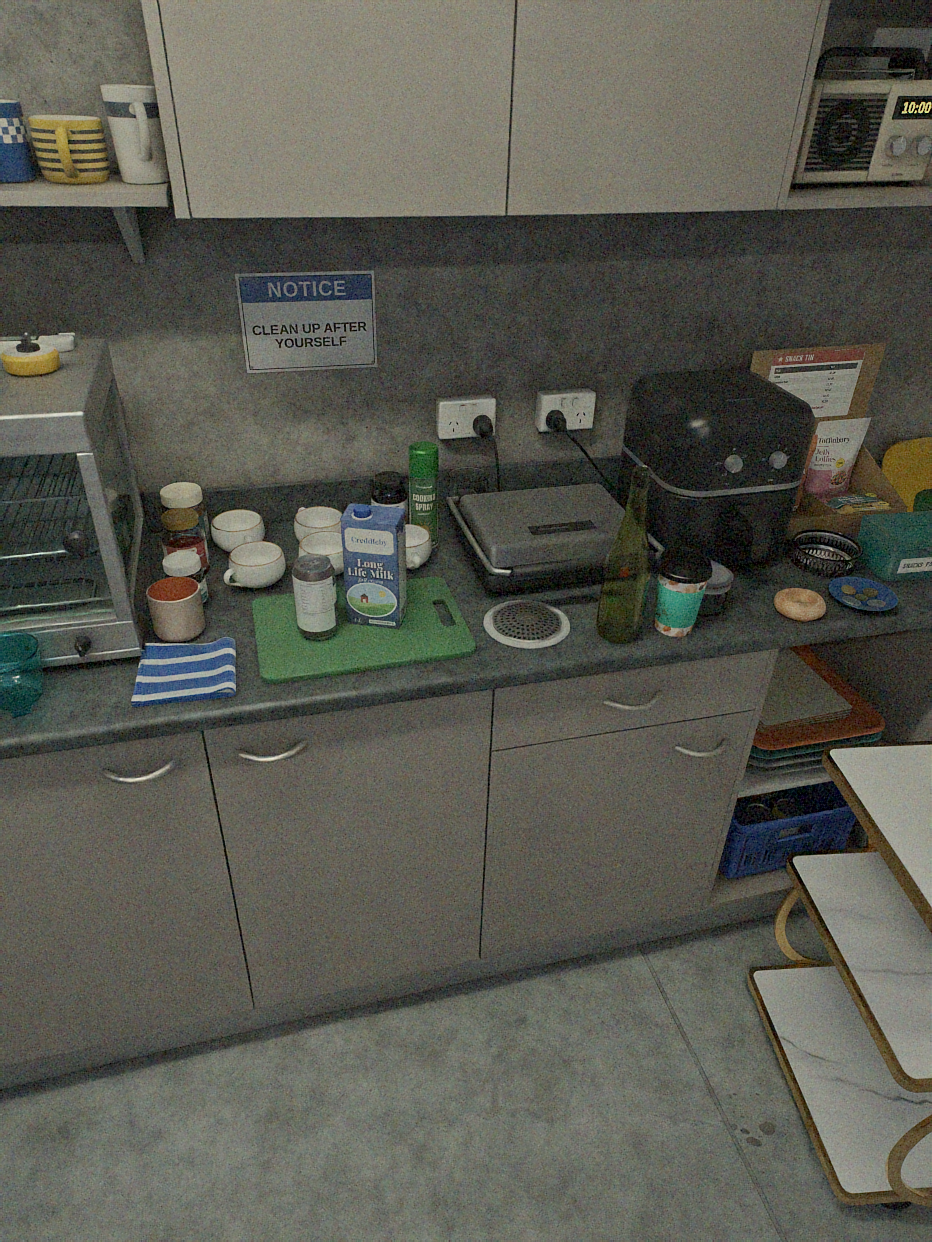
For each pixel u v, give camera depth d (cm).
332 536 157.5
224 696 124.8
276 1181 153.9
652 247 162.4
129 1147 158.2
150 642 136.1
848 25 148.6
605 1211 151.4
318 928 156.9
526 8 111.0
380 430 168.4
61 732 118.1
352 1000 179.9
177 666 129.7
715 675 147.1
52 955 143.3
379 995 181.4
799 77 124.1
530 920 172.2
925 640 172.7
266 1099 165.6
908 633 177.0
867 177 143.7
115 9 124.2
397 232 149.5
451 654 133.8
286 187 115.0
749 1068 173.1
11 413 108.0
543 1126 162.7
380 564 132.4
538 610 144.9
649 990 186.6
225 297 148.2
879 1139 154.2
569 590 152.7
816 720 179.6
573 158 122.1
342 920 157.4
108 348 136.8
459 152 118.0
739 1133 162.8
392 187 118.2
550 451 180.5
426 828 149.7
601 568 142.0
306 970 162.6
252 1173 154.9
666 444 146.8
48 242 137.4
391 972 169.8
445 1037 176.6
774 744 171.3
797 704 181.6
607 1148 159.8
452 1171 155.9
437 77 112.6
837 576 158.7
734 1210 152.2
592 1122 163.5
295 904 151.8
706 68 120.3
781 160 129.8
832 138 139.4
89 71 127.2
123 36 126.0
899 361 190.5
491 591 148.5
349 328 155.9
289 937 156.2
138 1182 153.5
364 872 151.8
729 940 197.8
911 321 185.7
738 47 119.9
